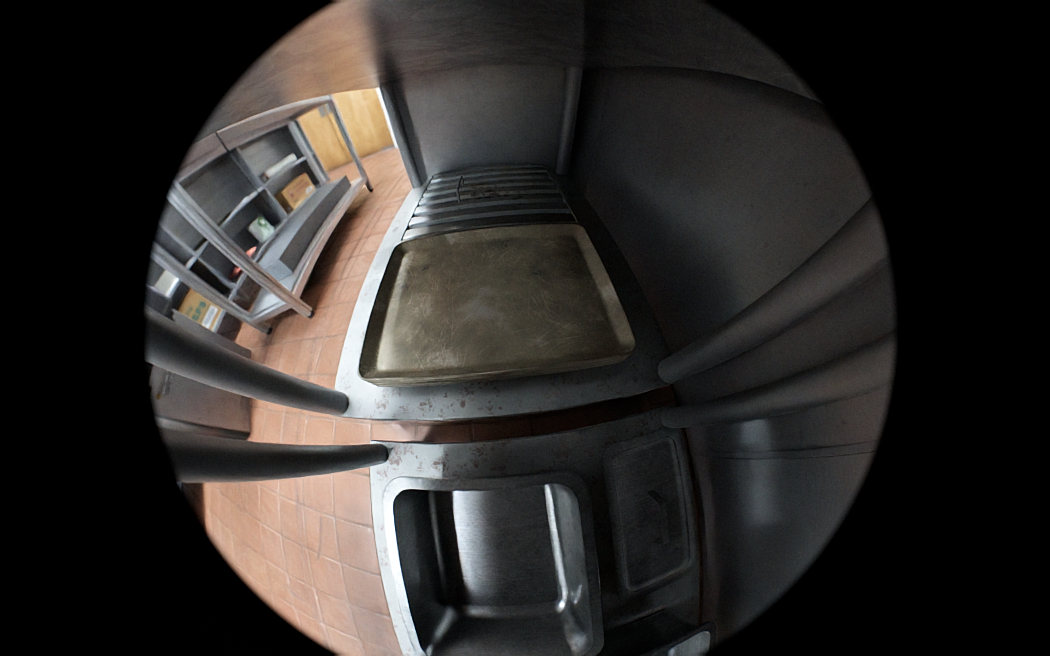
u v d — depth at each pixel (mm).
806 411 107
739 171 161
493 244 417
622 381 313
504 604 155
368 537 306
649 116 283
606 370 323
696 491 279
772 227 143
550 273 375
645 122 303
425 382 276
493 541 218
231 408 327
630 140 380
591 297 349
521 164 716
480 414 290
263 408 438
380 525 212
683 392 366
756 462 166
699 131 194
